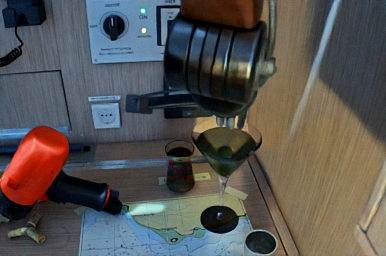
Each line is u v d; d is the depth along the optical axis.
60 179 0.514
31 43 0.636
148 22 0.645
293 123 0.545
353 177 0.374
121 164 0.718
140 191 0.650
